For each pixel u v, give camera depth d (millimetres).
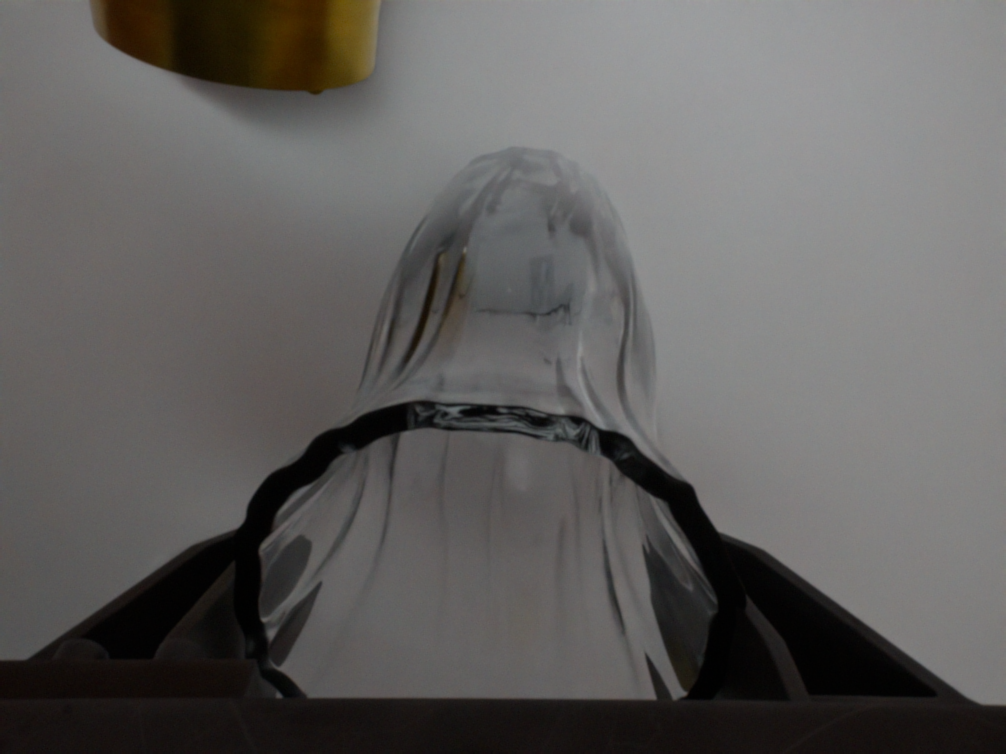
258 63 177
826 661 95
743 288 270
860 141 243
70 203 277
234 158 263
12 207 279
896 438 294
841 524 316
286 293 287
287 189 267
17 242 286
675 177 253
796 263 264
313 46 181
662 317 278
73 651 53
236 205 271
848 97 237
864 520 314
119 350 305
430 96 248
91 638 88
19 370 314
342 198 267
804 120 242
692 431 300
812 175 249
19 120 264
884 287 266
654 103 243
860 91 236
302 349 298
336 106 252
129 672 51
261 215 272
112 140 264
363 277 281
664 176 254
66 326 302
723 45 233
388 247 274
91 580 370
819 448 299
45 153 269
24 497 347
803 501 312
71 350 307
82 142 265
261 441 321
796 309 272
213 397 312
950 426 289
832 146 245
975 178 246
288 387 307
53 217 280
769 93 239
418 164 259
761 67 235
